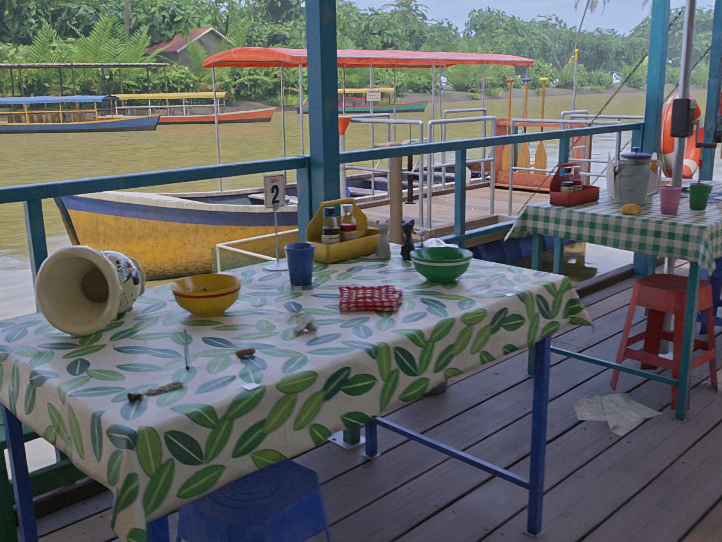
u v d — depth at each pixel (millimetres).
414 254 1872
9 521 1740
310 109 2621
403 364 1449
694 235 2491
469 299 1684
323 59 2541
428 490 2270
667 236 2559
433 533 2051
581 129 4012
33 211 2033
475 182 9058
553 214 2874
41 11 48847
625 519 2096
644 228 2615
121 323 1555
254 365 1309
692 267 2553
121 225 6450
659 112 4440
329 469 2406
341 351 1370
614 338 3582
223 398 1172
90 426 1140
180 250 6717
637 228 2633
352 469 2417
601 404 2843
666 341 3254
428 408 2844
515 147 8843
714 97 5040
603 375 3134
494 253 7091
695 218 2615
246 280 1886
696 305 2587
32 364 1329
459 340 1570
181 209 6586
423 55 8276
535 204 2975
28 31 47081
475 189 8673
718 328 3691
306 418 1281
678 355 2764
